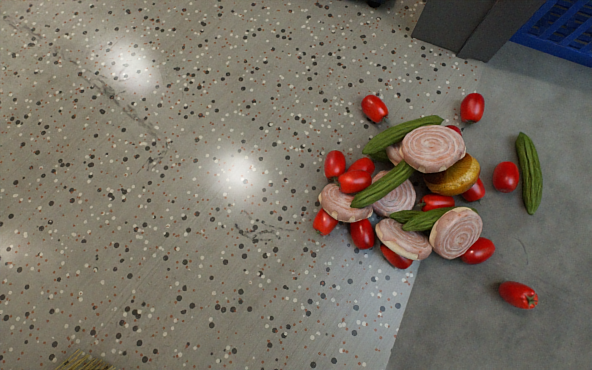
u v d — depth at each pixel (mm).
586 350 564
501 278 599
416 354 567
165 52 745
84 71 734
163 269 612
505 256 610
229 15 771
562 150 666
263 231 628
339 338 575
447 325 579
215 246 623
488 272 602
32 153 681
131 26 766
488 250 566
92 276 611
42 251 625
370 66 727
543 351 565
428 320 581
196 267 613
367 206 574
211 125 693
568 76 712
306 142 679
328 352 570
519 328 576
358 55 735
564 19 644
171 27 764
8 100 717
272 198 647
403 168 560
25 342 581
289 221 634
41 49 752
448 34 695
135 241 628
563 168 655
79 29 766
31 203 652
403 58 731
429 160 519
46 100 715
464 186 543
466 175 540
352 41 745
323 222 583
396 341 573
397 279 601
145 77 727
